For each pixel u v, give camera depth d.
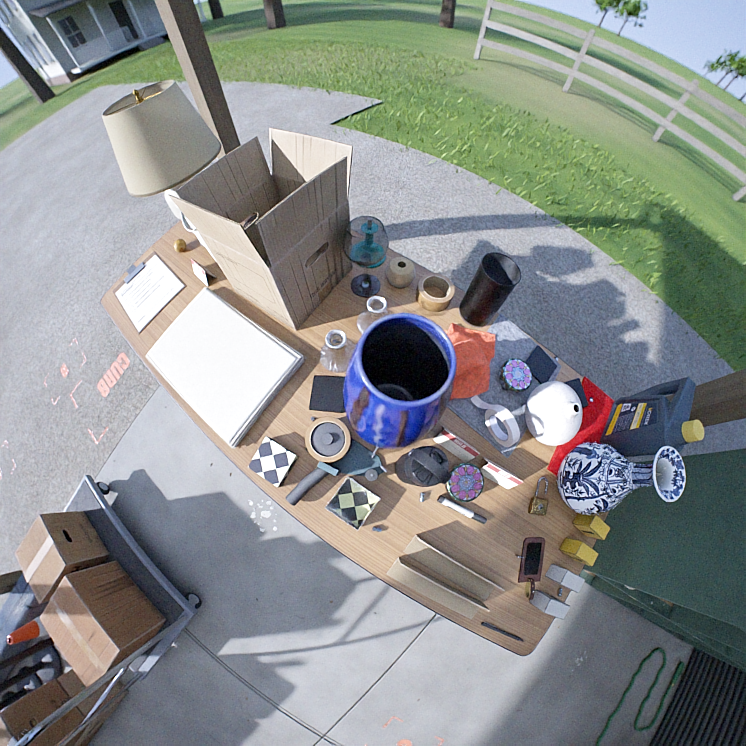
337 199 0.540
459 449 0.620
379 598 1.124
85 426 1.358
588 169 2.431
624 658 0.907
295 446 0.650
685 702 0.691
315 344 0.736
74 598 0.649
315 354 0.726
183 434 1.371
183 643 0.978
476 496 0.576
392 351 0.566
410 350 0.544
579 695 0.858
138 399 1.430
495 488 0.618
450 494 0.581
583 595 1.074
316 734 0.836
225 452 0.640
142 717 0.780
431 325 0.384
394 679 0.964
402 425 0.396
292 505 0.604
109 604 0.734
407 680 0.961
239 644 1.006
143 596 0.910
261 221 0.401
